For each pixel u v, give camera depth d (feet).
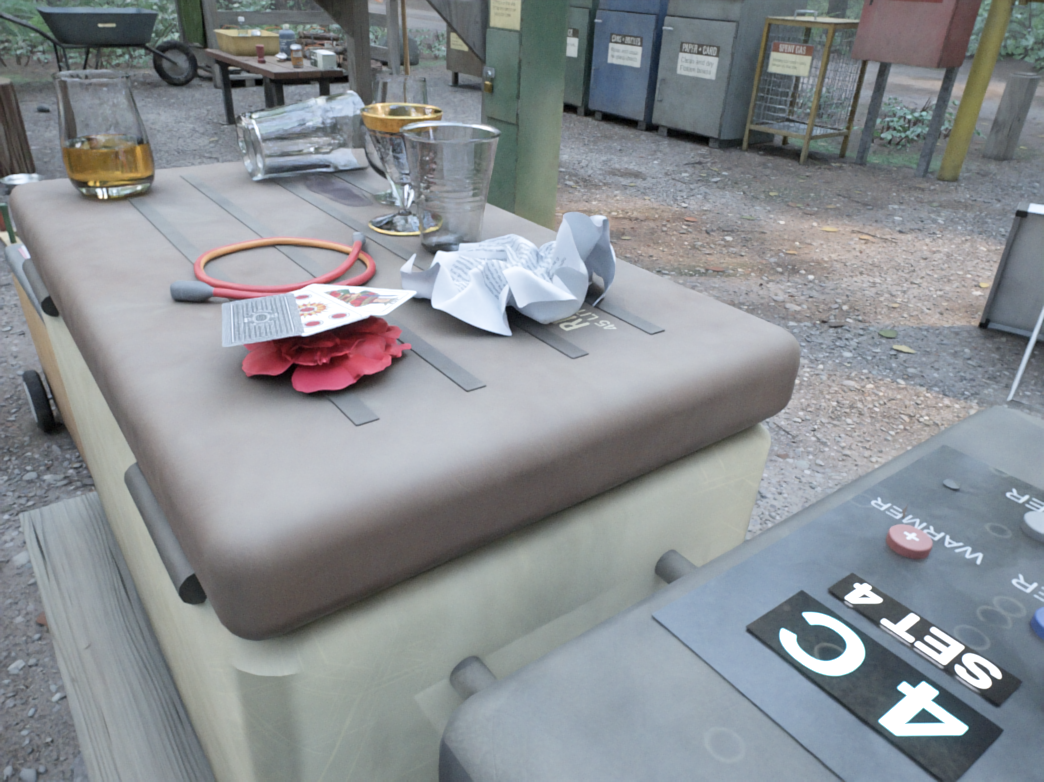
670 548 1.764
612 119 19.856
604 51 18.738
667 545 1.750
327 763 1.357
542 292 1.618
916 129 18.349
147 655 2.528
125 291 1.816
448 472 1.255
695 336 1.711
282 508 1.127
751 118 16.496
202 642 1.397
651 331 1.717
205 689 1.604
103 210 2.373
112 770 2.172
